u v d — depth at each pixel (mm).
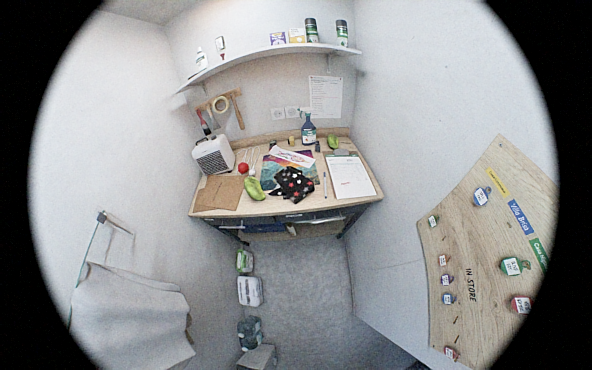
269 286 943
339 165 626
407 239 318
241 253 968
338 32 178
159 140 312
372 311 386
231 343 273
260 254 1163
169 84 233
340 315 656
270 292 901
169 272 259
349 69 421
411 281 212
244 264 916
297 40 242
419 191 270
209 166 602
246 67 402
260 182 607
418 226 256
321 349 374
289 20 169
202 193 600
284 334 559
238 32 189
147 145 234
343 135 803
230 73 407
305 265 1064
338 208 551
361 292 629
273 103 621
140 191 210
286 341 490
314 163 652
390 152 421
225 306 537
